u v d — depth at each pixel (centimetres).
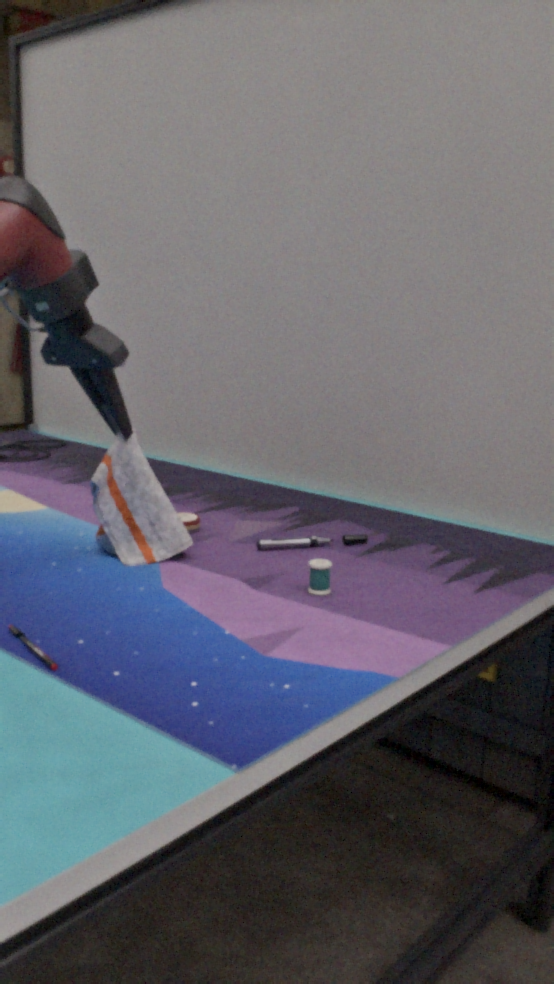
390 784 203.4
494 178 142.9
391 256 158.4
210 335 191.9
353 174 160.6
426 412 159.3
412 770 209.2
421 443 161.2
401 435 163.7
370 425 168.0
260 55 169.8
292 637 105.8
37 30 210.3
